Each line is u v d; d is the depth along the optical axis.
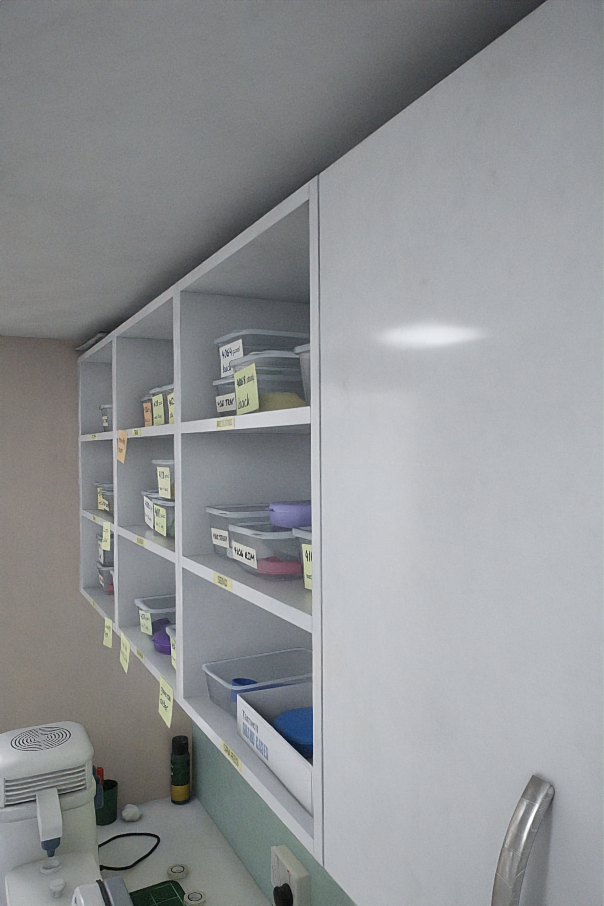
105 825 1.775
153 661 1.154
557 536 0.367
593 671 0.347
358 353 0.546
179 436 0.986
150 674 1.896
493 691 0.412
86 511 1.703
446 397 0.449
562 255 0.362
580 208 0.351
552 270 0.368
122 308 1.407
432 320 0.461
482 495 0.419
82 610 1.815
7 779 1.338
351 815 0.563
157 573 1.411
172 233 0.921
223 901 1.473
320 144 0.654
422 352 0.471
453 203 0.441
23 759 1.359
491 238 0.410
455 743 0.444
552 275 0.368
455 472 0.441
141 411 1.396
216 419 0.844
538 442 0.378
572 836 0.360
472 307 0.425
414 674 0.483
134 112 0.590
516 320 0.392
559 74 0.363
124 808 1.802
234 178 0.735
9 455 1.735
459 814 0.441
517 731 0.395
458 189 0.436
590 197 0.346
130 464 1.386
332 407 0.585
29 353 1.755
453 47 0.497
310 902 1.296
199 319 0.992
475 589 0.425
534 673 0.383
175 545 1.009
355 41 0.489
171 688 1.032
